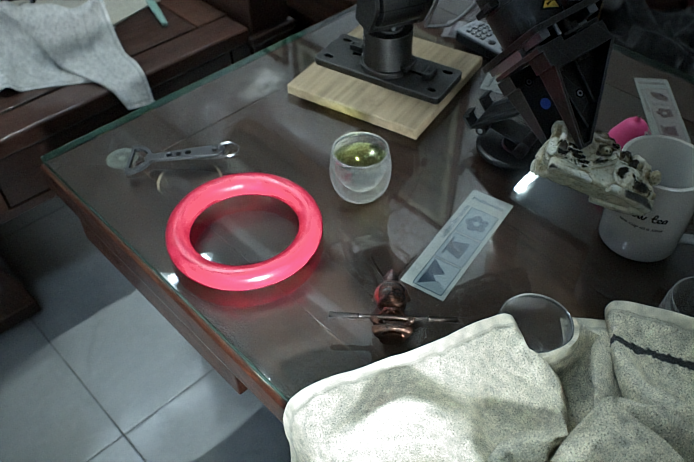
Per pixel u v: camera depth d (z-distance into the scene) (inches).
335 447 22.27
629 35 50.91
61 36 49.79
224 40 53.62
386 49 34.51
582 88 23.82
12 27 49.49
